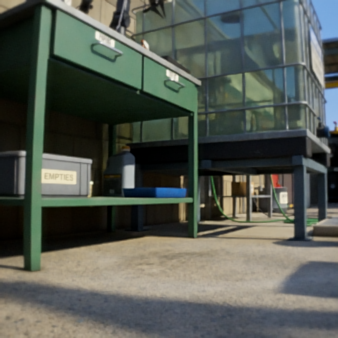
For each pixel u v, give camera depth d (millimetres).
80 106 1889
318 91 2510
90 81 1465
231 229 2602
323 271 1127
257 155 2067
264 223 3124
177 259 1388
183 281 1029
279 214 4529
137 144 2486
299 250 1578
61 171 1490
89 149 2371
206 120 2251
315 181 10124
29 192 1131
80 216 2280
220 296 871
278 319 693
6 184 1346
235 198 4091
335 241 1848
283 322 675
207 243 1852
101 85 1521
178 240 1975
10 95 1653
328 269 1154
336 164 10773
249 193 3293
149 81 1699
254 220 3502
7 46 1323
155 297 863
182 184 3425
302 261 1313
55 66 1281
